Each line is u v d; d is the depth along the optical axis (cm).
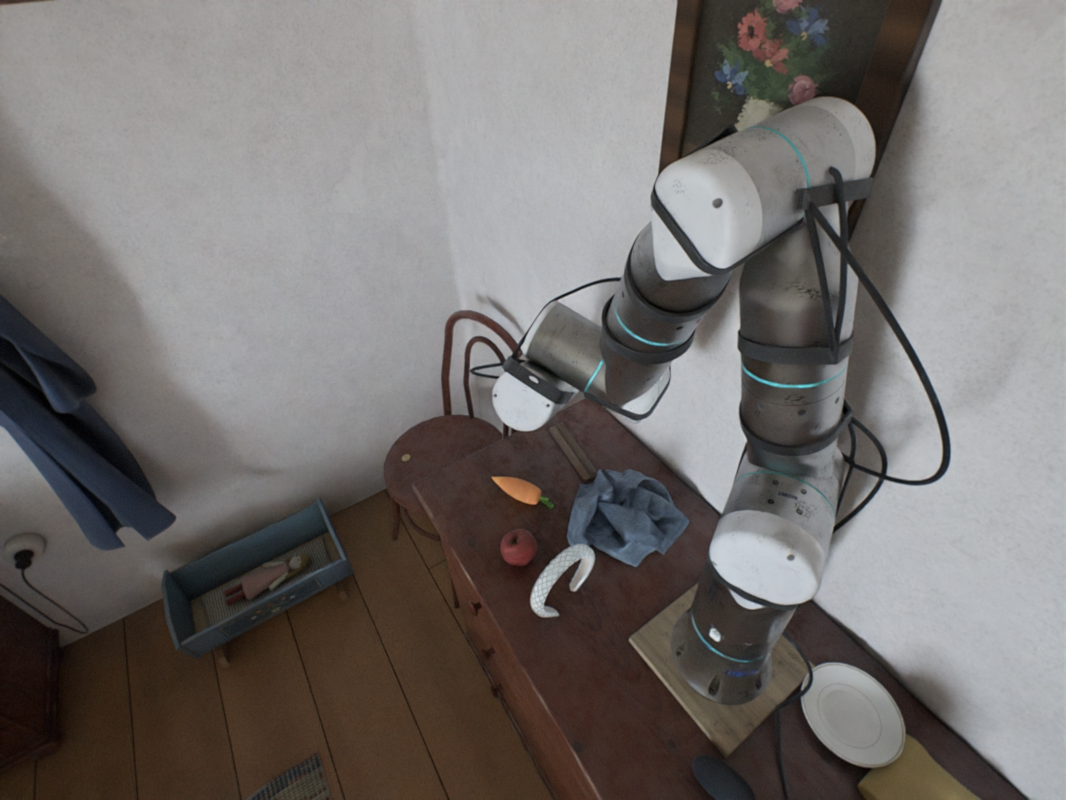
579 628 97.1
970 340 60.5
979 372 61.1
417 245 174.7
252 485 191.5
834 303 50.2
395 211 164.5
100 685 176.9
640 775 81.2
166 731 166.4
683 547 107.8
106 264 133.0
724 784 76.5
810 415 57.6
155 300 142.9
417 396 210.1
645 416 79.8
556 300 85.2
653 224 49.6
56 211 122.7
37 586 169.5
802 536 60.0
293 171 143.6
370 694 171.1
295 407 183.4
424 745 160.6
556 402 81.6
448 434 187.4
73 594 177.7
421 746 160.4
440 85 144.4
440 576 198.9
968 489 67.4
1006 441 61.6
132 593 189.6
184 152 129.1
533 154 119.6
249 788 155.0
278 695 172.1
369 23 134.8
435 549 207.0
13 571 162.9
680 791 79.7
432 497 118.9
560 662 93.0
